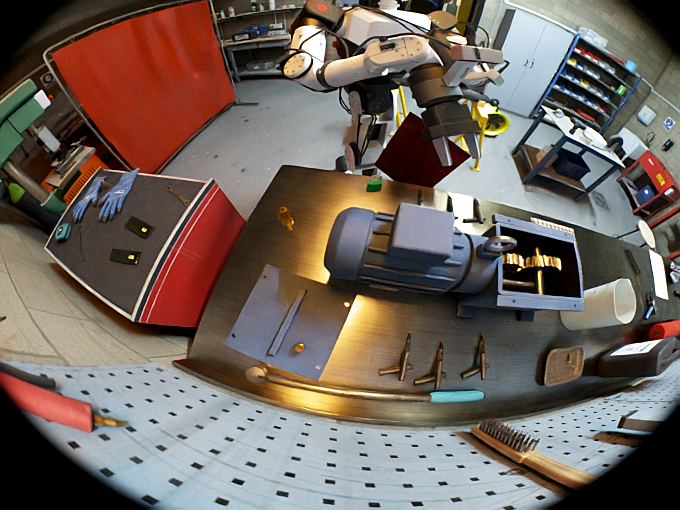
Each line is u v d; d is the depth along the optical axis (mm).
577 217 1722
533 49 1638
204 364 381
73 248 425
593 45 1070
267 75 3249
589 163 2321
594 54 1305
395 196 637
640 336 340
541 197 1831
